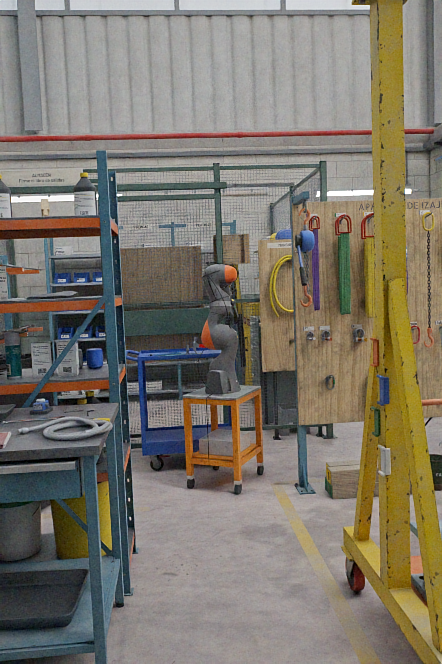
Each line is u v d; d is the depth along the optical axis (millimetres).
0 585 2261
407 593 2006
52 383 2504
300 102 7347
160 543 3108
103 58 7123
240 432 4076
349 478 3626
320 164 4855
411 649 2137
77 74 7091
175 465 4456
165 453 4301
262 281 4862
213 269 3922
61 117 7114
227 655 2146
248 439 4072
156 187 4695
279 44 7270
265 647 2184
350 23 7359
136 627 2346
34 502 2741
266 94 7303
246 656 2135
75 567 2400
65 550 2677
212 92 7279
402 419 1874
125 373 2962
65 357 2600
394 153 1916
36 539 2772
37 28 7031
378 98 1909
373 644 2176
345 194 6976
